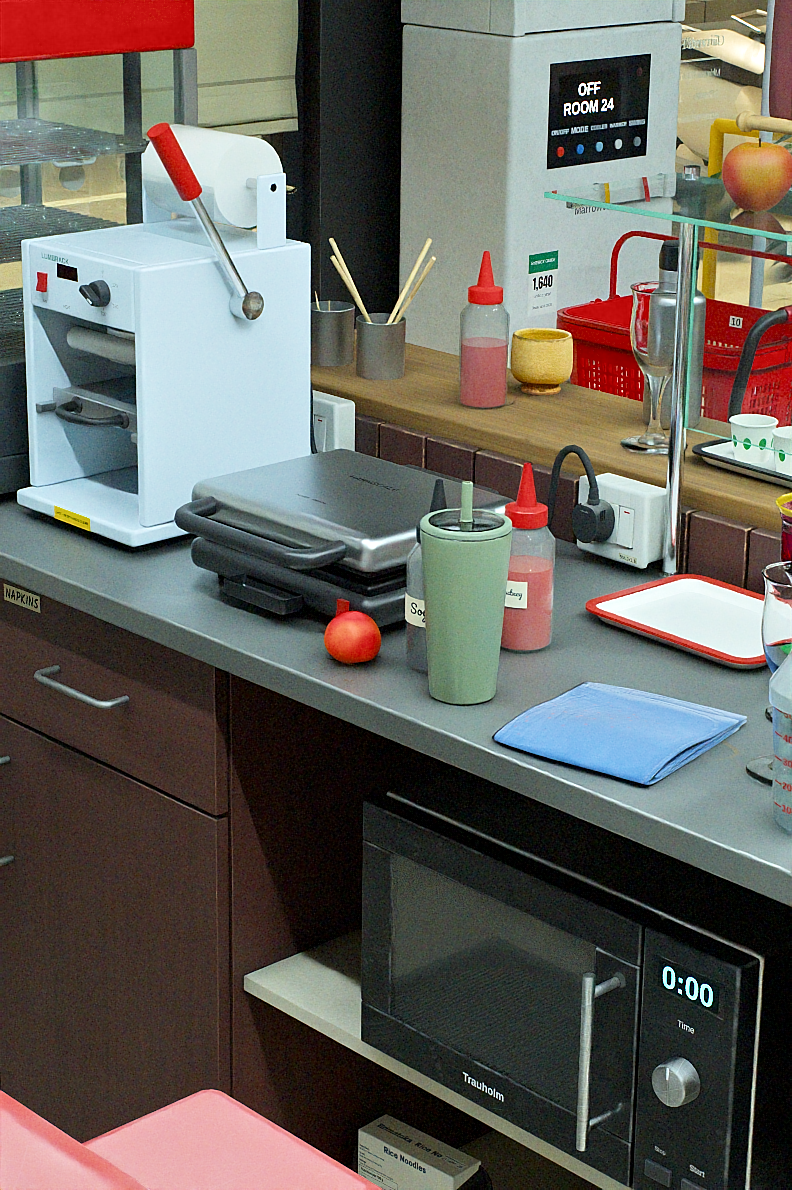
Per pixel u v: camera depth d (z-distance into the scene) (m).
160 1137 0.294
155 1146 0.292
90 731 2.777
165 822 2.706
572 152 4.260
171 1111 0.300
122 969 2.834
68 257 2.774
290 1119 2.830
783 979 2.180
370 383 3.162
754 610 2.621
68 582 2.699
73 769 2.820
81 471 2.962
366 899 2.493
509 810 2.440
